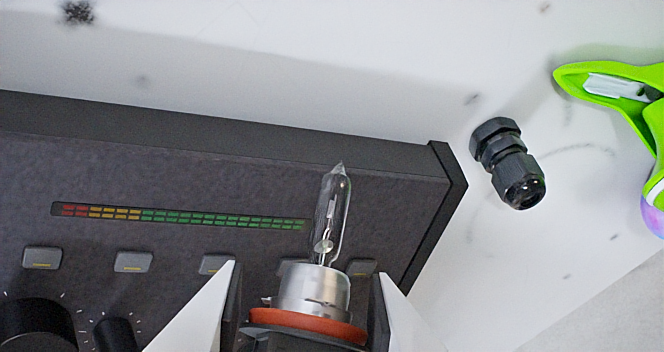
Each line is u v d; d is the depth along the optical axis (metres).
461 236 0.343
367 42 0.235
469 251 0.356
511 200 0.271
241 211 0.232
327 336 0.168
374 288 0.184
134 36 0.204
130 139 0.207
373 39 0.235
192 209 0.224
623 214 0.384
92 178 0.203
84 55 0.203
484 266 0.373
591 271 0.424
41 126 0.194
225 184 0.224
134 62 0.211
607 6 0.258
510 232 0.356
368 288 0.279
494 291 0.398
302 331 0.168
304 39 0.226
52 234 0.207
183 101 0.228
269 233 0.242
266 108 0.242
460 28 0.244
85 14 0.193
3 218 0.198
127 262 0.223
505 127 0.282
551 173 0.329
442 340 0.424
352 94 0.250
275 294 0.260
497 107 0.281
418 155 0.269
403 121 0.269
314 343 0.173
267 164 0.227
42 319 0.211
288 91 0.240
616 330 1.537
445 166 0.271
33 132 0.191
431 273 0.360
